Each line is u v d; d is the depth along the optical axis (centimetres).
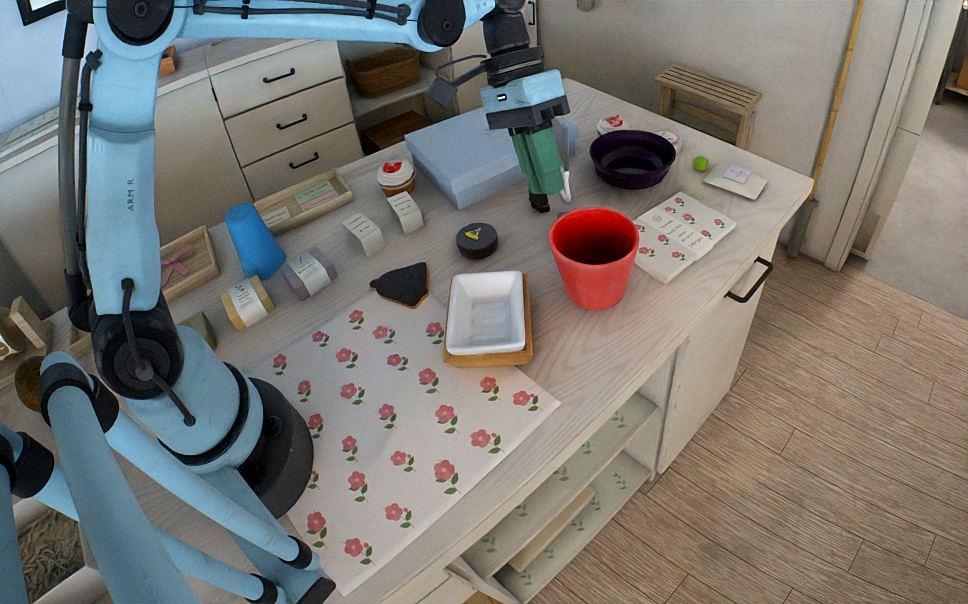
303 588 17.1
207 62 112.5
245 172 131.1
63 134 15.4
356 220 59.8
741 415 123.1
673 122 101.7
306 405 37.5
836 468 107.9
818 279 174.6
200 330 38.0
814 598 76.2
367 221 60.0
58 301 67.5
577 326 53.5
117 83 17.4
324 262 52.6
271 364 40.2
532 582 71.8
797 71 159.7
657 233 67.9
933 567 78.9
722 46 174.5
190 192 113.4
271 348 42.1
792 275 175.9
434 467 35.7
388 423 38.5
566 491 65.4
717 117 178.7
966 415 119.7
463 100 207.7
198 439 21.1
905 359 141.0
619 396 46.1
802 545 88.9
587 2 198.0
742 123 164.5
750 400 127.7
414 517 30.8
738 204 77.8
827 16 145.5
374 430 37.4
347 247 59.2
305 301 49.4
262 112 131.3
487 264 60.7
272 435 29.6
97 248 15.7
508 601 59.2
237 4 22.5
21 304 22.7
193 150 111.6
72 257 16.5
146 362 17.8
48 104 73.9
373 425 37.8
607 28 206.5
